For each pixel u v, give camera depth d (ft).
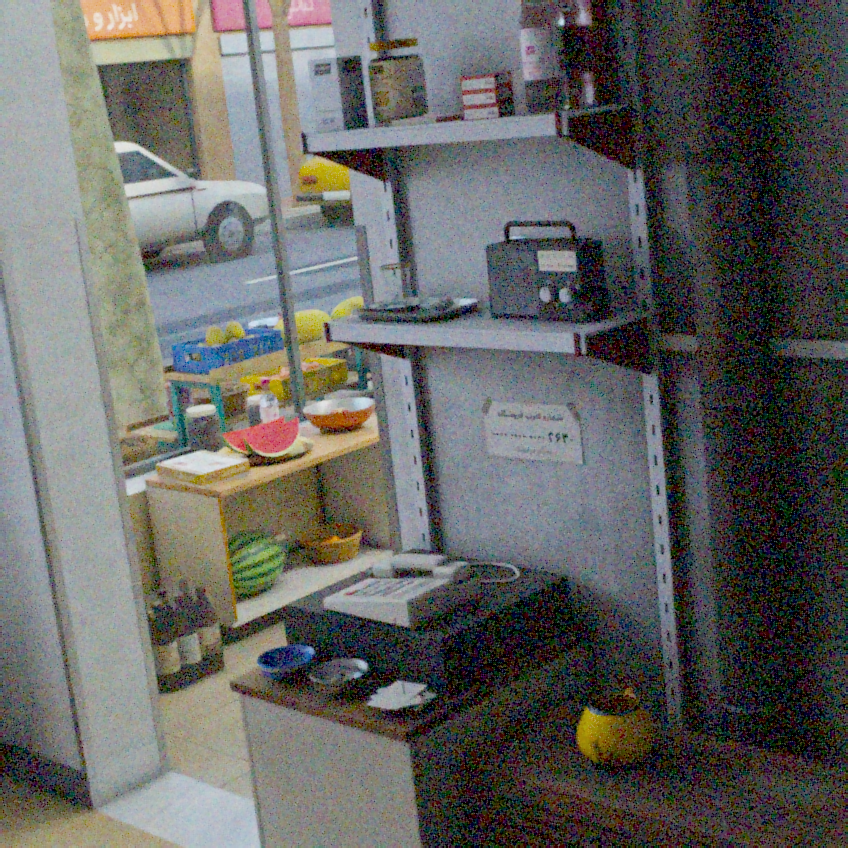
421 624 7.920
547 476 8.494
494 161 8.211
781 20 6.893
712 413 7.228
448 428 8.923
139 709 13.062
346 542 17.609
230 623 16.118
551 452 8.423
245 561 16.581
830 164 6.900
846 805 6.783
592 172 7.795
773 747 7.573
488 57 8.069
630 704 7.517
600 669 8.572
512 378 8.495
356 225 9.035
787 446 7.404
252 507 17.795
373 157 8.614
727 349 7.109
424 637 7.748
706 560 7.894
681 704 8.159
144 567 16.680
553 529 8.559
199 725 14.262
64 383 12.245
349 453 18.080
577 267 7.486
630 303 7.831
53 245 12.071
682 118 7.032
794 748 7.804
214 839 12.041
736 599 7.404
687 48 6.860
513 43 7.937
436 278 8.702
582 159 7.817
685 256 7.537
